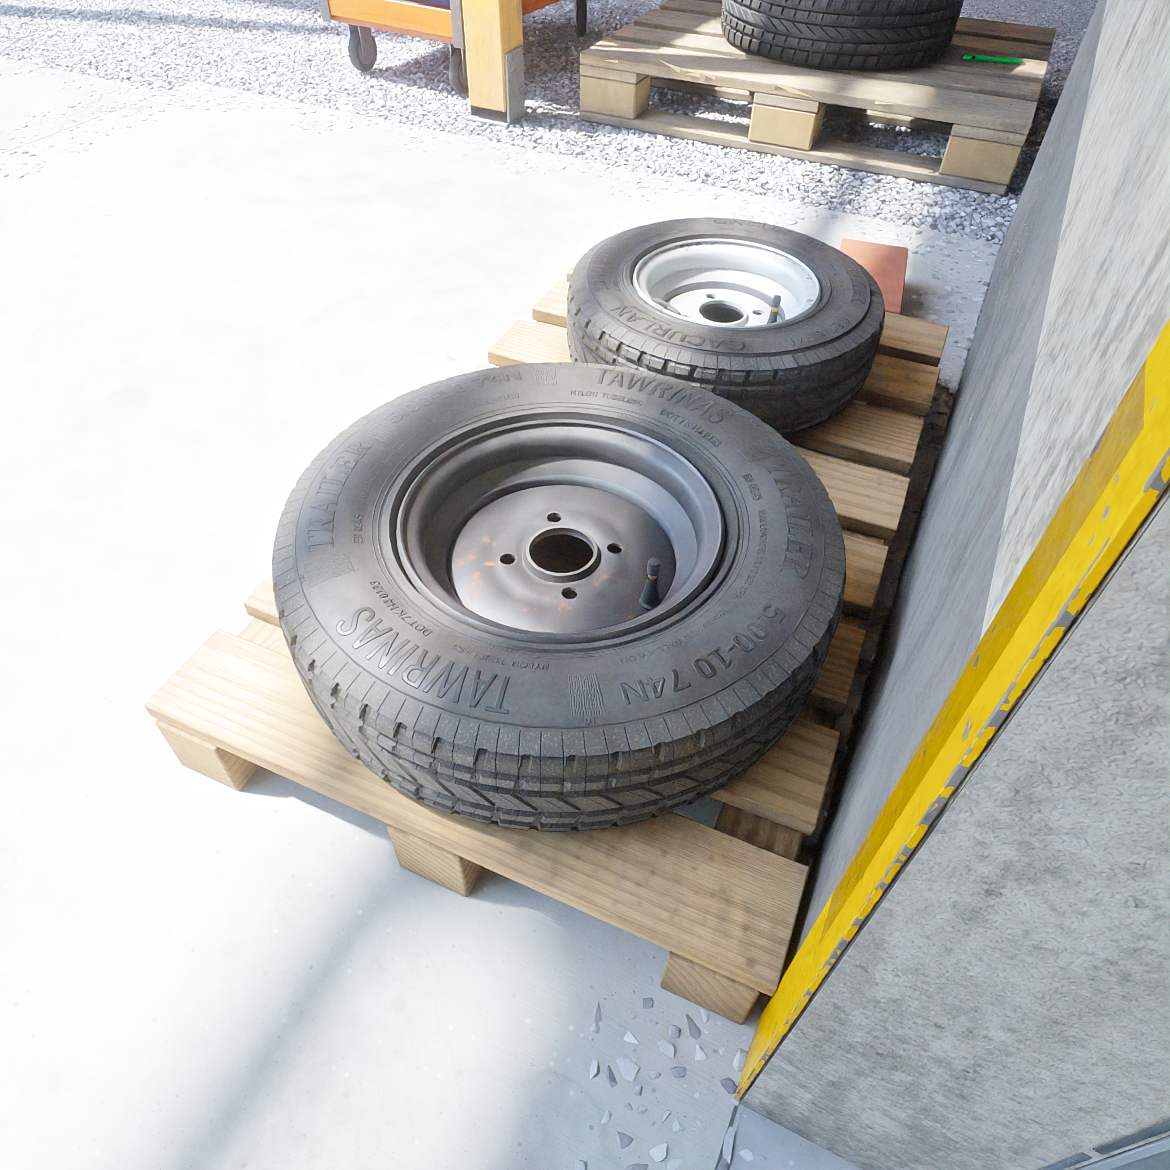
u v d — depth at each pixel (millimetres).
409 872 724
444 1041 634
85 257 1496
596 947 683
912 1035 405
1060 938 299
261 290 1425
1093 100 725
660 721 574
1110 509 197
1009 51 1994
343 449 766
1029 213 1063
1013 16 2801
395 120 2001
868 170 1829
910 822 307
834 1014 429
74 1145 584
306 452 1123
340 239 1563
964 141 1716
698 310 1076
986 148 1708
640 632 631
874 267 1382
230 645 774
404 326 1352
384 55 2376
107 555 983
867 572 854
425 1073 619
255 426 1161
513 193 1723
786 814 666
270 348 1299
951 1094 431
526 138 1930
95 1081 612
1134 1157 388
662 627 635
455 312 1385
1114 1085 351
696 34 2086
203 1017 642
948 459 894
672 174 1816
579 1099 609
